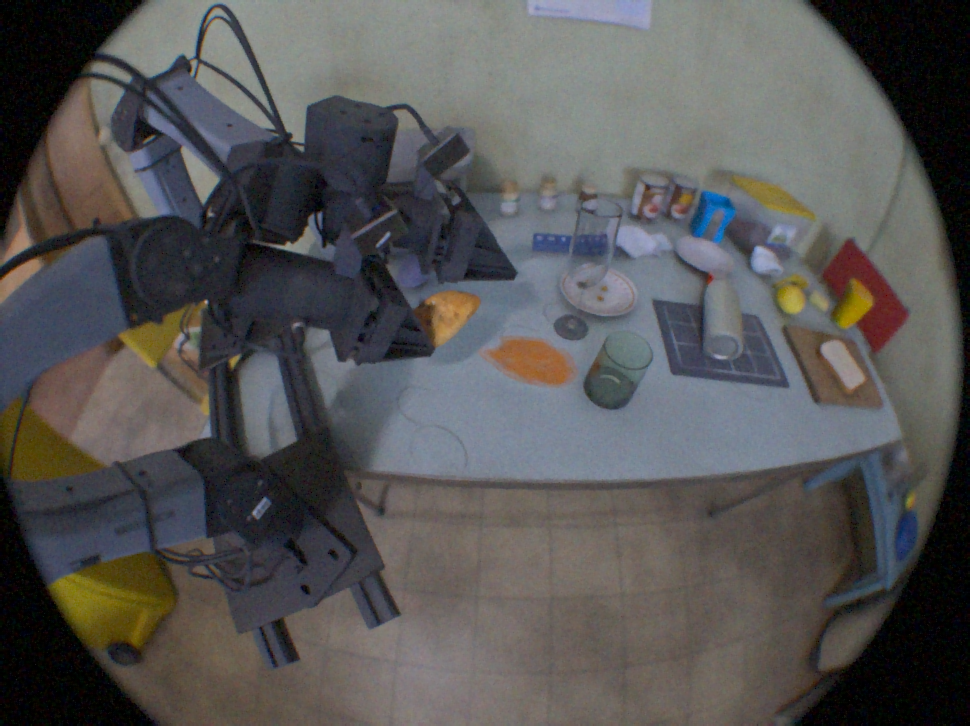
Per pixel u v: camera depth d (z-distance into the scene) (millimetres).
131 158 239
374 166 234
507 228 730
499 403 439
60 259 79
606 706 612
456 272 309
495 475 376
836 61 310
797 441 364
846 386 380
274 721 547
